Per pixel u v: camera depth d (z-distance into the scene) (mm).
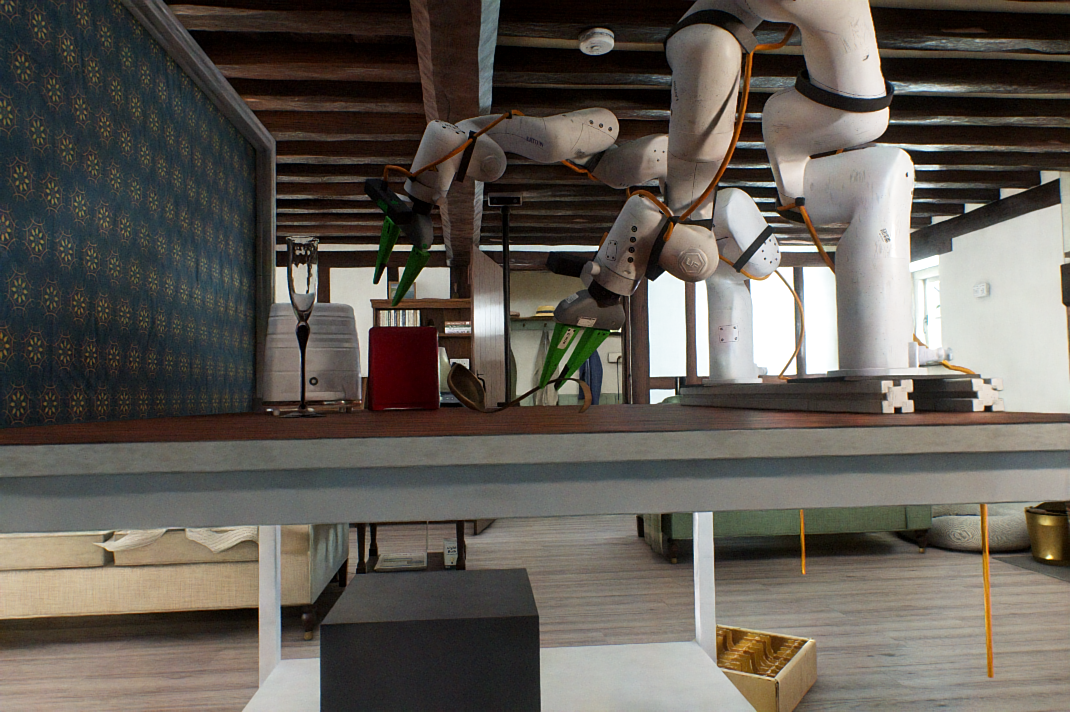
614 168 1566
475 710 1300
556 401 8399
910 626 2930
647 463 614
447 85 2532
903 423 648
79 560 2774
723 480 618
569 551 4441
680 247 1053
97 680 2510
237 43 2631
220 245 1729
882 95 970
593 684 1784
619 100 3109
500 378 5850
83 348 1126
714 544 4571
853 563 4008
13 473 565
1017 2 2460
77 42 1121
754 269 1560
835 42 928
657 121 3468
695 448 607
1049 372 4318
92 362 1152
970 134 3613
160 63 1414
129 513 580
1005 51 2628
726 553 4311
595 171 1599
